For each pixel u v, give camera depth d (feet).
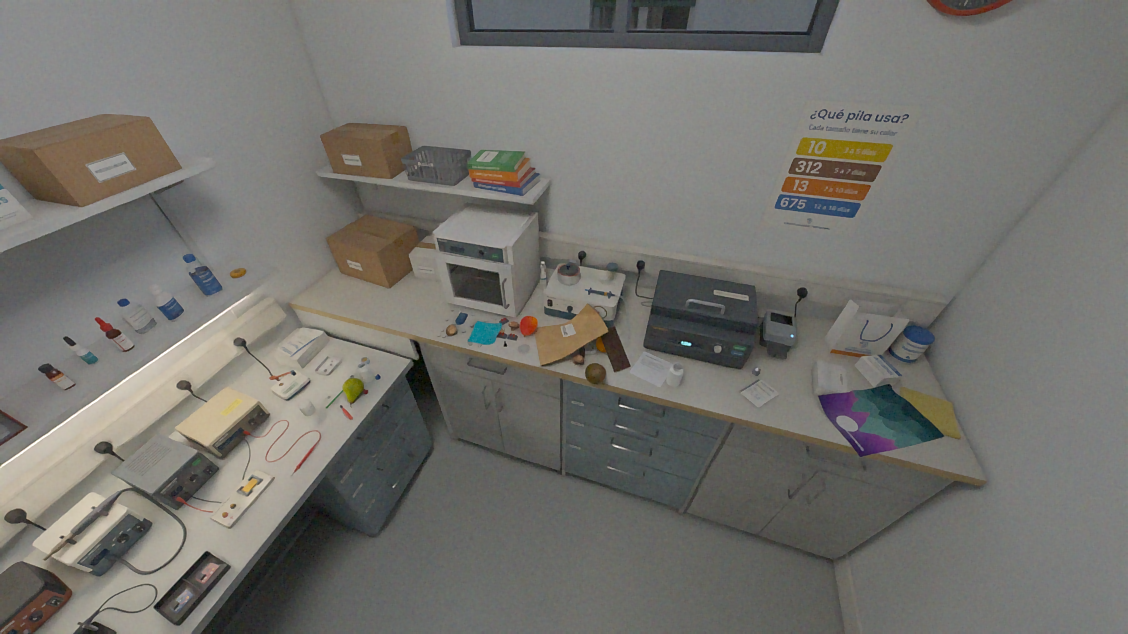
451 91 4.925
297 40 5.079
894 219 4.163
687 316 4.509
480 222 5.064
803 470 4.386
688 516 6.125
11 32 2.951
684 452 4.938
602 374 4.276
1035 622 2.892
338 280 6.147
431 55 4.722
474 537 5.979
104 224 3.698
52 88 3.210
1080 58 3.006
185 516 3.893
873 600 4.654
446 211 6.202
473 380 5.553
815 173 4.138
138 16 3.609
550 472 6.734
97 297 3.759
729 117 4.088
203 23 4.093
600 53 4.114
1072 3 2.851
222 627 4.771
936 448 3.743
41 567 3.562
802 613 5.148
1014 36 3.056
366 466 5.179
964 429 3.919
